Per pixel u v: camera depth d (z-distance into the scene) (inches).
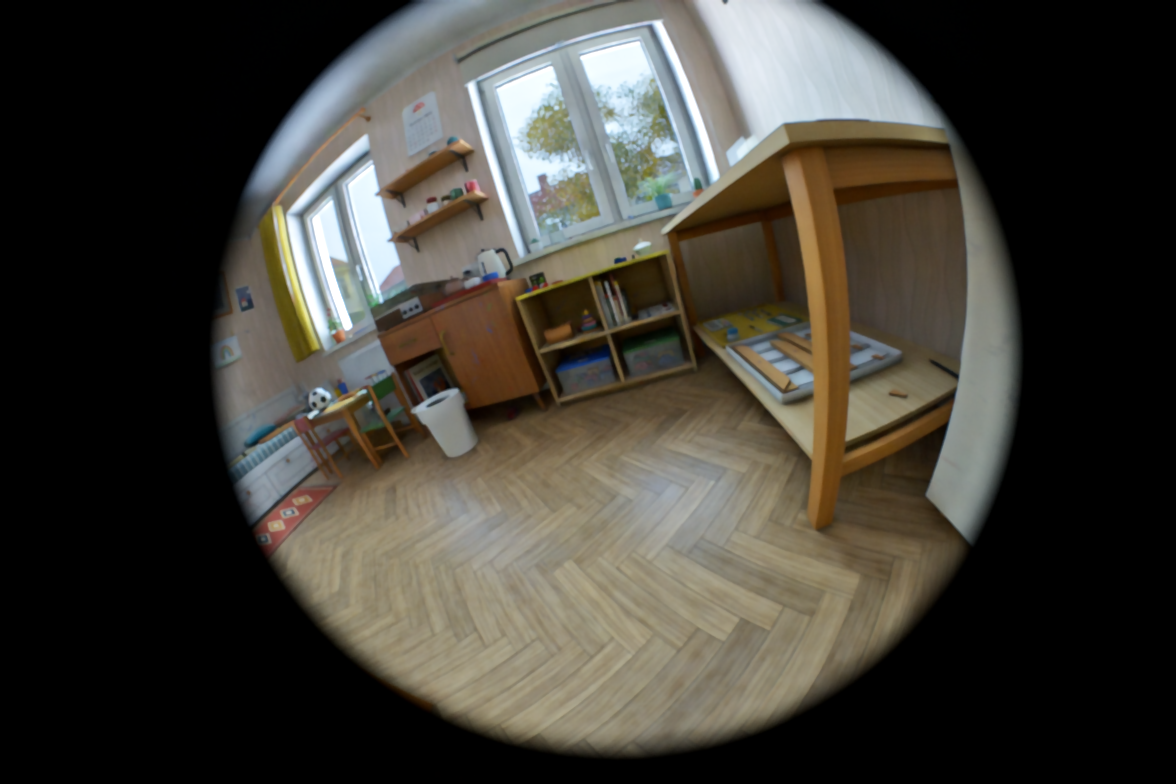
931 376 19.54
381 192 53.66
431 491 42.05
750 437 34.10
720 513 25.20
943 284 20.50
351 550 29.20
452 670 13.95
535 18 44.16
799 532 19.96
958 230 16.25
